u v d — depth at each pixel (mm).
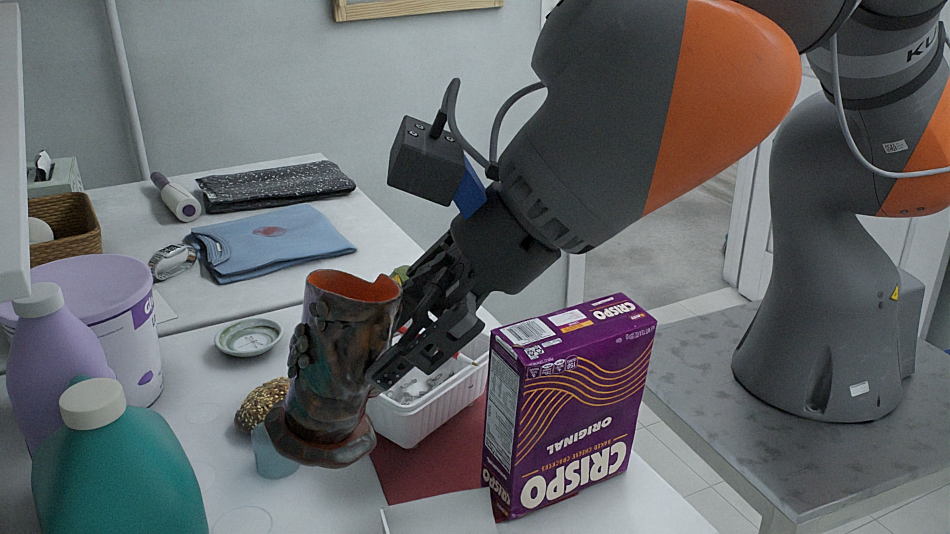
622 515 863
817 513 988
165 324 1225
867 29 829
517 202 555
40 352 747
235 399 1054
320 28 2112
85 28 1867
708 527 846
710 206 4147
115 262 1045
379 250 1448
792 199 1084
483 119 2445
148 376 1015
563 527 848
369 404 947
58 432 591
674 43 494
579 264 2837
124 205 1648
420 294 667
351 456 662
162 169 2075
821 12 600
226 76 2054
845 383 1117
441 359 571
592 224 548
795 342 1134
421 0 2185
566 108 533
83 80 1909
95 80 1921
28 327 746
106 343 951
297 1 2058
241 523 858
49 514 559
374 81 2239
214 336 1193
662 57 494
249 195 1618
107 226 1554
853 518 1032
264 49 2069
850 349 1106
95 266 1035
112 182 2032
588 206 539
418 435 946
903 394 1189
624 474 920
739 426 1126
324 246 1424
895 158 960
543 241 573
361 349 602
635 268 3535
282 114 2159
